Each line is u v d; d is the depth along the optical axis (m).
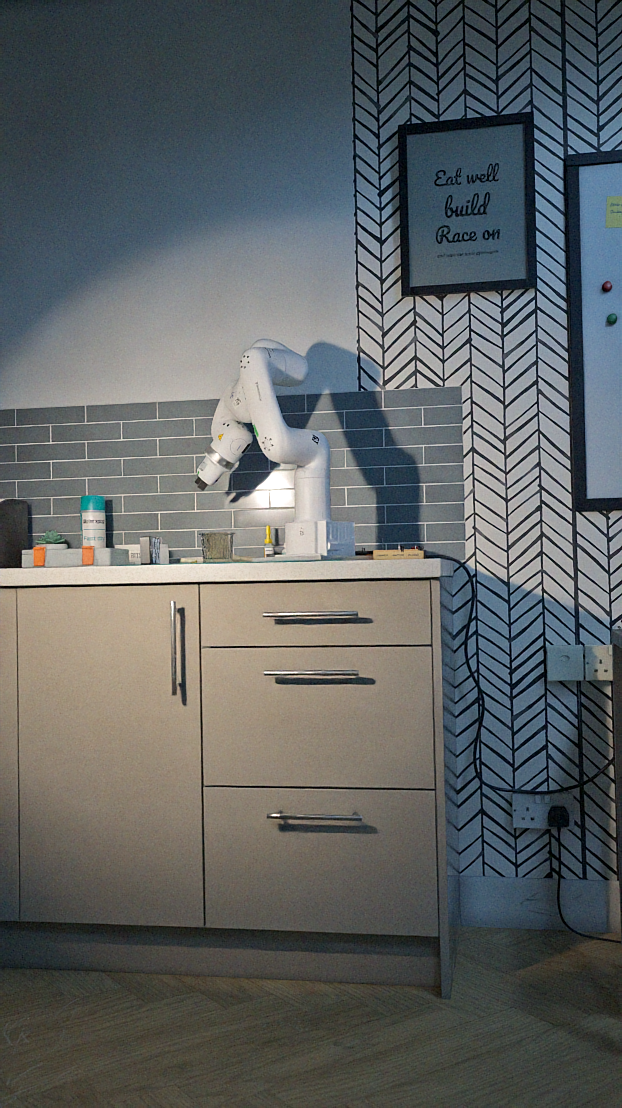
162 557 2.586
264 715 2.294
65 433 2.894
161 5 2.873
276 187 2.806
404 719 2.240
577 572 2.648
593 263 2.644
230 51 2.836
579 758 2.637
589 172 2.651
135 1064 1.950
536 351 2.677
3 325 2.936
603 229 2.642
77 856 2.363
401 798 2.238
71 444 2.890
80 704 2.370
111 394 2.876
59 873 2.370
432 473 2.714
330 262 2.776
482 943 2.541
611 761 2.576
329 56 2.788
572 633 2.647
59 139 2.918
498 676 2.677
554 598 2.656
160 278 2.858
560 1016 2.121
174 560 2.676
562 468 2.659
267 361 2.363
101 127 2.897
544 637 2.658
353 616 2.226
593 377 2.638
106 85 2.897
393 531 2.729
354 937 2.310
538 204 2.684
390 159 2.754
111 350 2.879
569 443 2.658
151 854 2.333
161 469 2.843
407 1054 1.965
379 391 2.743
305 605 2.283
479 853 2.676
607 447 2.628
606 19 2.664
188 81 2.856
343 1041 2.025
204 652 2.321
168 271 2.855
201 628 2.324
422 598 2.239
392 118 2.755
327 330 2.774
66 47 2.920
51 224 2.917
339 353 2.767
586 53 2.671
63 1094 1.845
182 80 2.859
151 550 2.353
